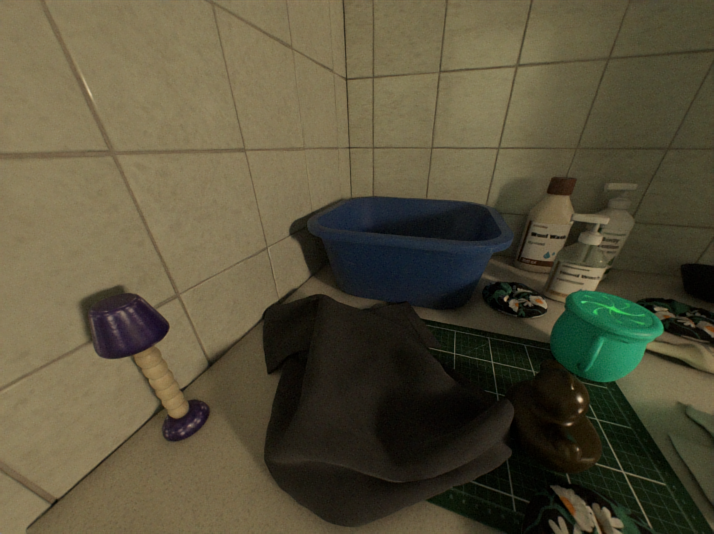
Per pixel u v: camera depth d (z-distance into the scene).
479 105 0.531
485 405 0.269
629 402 0.284
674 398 0.288
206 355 0.328
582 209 0.560
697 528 0.188
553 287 0.460
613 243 0.491
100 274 0.212
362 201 0.637
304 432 0.199
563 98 0.486
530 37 0.462
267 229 0.402
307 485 0.200
